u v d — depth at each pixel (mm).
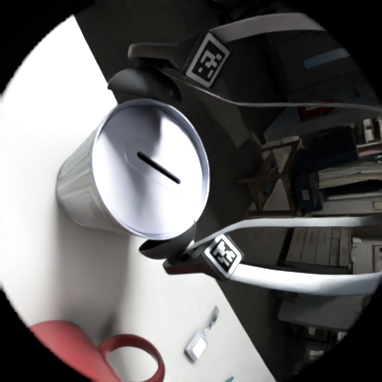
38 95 145
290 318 2171
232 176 1822
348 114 1690
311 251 2346
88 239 170
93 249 172
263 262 2178
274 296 2380
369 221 59
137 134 102
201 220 1431
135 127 101
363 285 63
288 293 2240
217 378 284
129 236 200
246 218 1952
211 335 282
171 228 113
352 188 3274
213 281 296
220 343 297
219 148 1699
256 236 2089
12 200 128
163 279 227
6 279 117
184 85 1427
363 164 3116
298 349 3352
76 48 170
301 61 3093
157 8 1281
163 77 84
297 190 1544
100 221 106
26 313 123
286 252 2830
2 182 124
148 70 83
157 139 111
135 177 98
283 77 3429
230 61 2054
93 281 168
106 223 102
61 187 136
